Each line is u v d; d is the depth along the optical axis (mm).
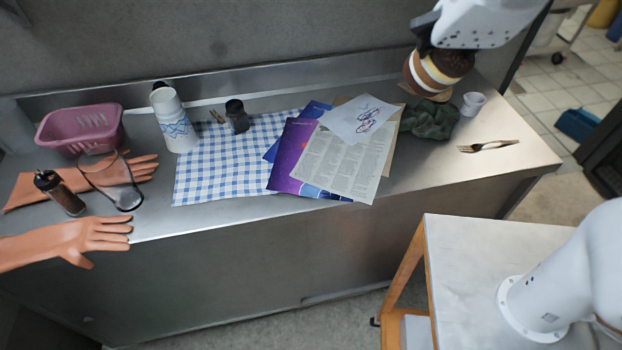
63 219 765
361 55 1016
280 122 964
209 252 869
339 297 1352
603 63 2636
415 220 1022
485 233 735
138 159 865
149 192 811
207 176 840
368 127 936
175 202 789
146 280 914
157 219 762
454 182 818
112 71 916
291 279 1117
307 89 1059
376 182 818
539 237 727
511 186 985
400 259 1241
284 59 996
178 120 828
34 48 831
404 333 1125
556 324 552
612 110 1745
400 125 908
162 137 933
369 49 1022
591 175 1871
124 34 850
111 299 957
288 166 855
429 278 694
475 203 1020
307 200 789
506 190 997
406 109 988
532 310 565
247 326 1426
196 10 842
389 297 1124
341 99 1023
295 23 920
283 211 771
